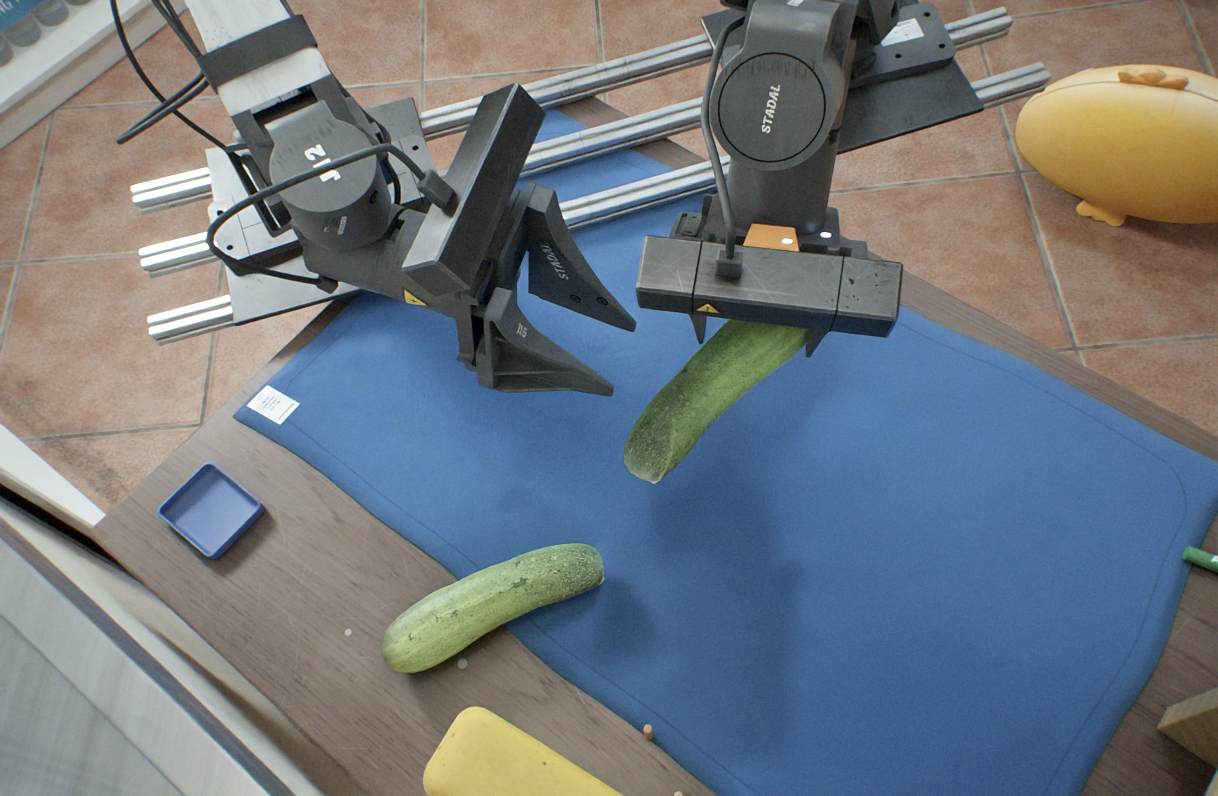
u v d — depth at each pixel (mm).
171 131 2020
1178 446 787
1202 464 780
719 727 714
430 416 840
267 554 797
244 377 1754
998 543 762
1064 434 797
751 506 787
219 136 2008
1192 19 1968
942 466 792
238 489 821
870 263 485
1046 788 686
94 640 247
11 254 1905
